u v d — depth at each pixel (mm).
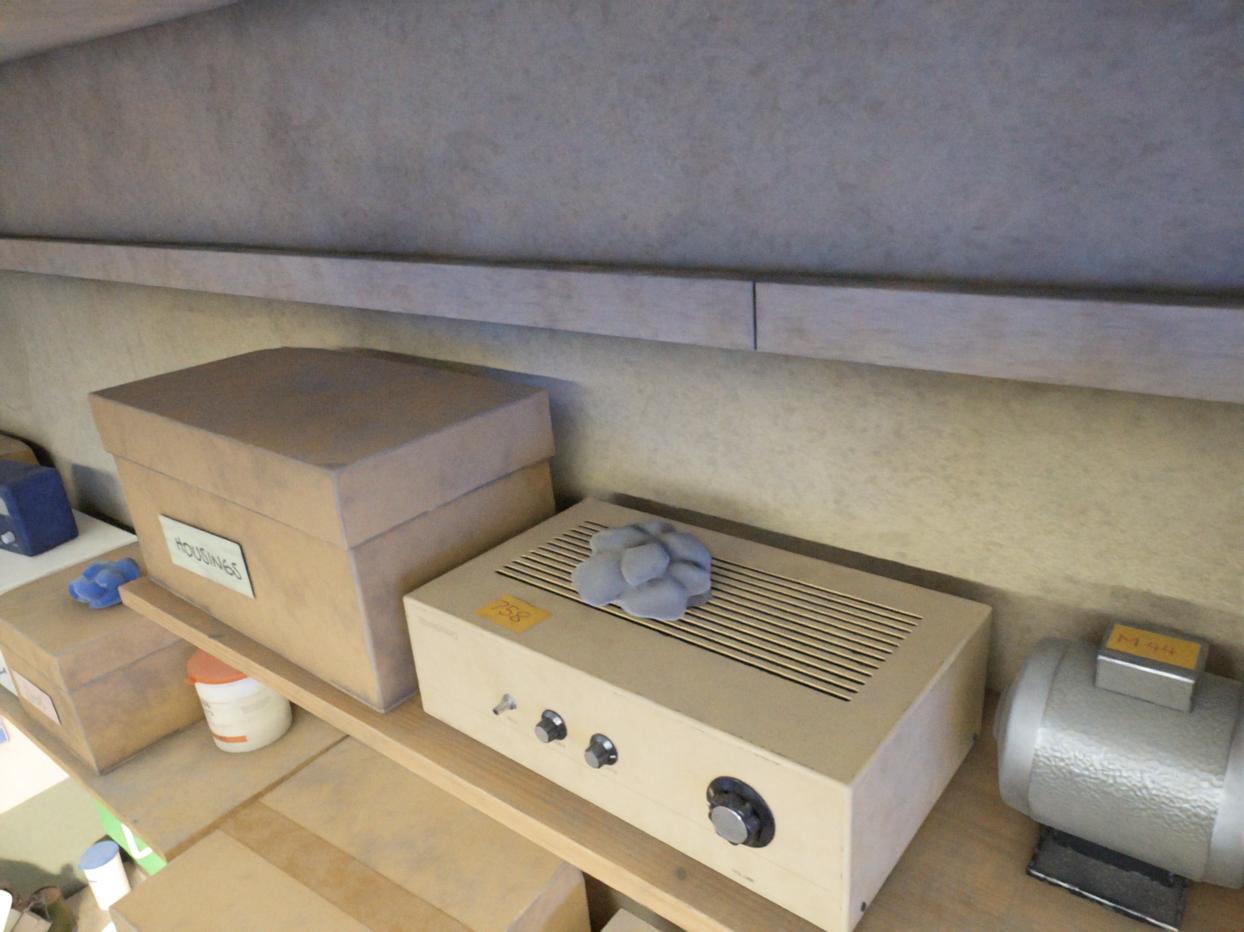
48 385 1613
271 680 728
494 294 775
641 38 636
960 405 583
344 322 979
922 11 518
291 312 1037
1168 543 533
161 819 1144
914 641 526
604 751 520
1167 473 520
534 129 724
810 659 517
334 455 612
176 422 716
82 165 1239
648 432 759
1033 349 514
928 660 507
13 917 2207
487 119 752
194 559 793
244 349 1134
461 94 760
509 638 561
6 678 1431
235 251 1022
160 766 1243
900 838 493
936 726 508
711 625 558
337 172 899
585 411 796
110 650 1208
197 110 1017
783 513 700
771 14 573
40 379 1628
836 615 559
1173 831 429
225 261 1032
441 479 657
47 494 1451
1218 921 450
